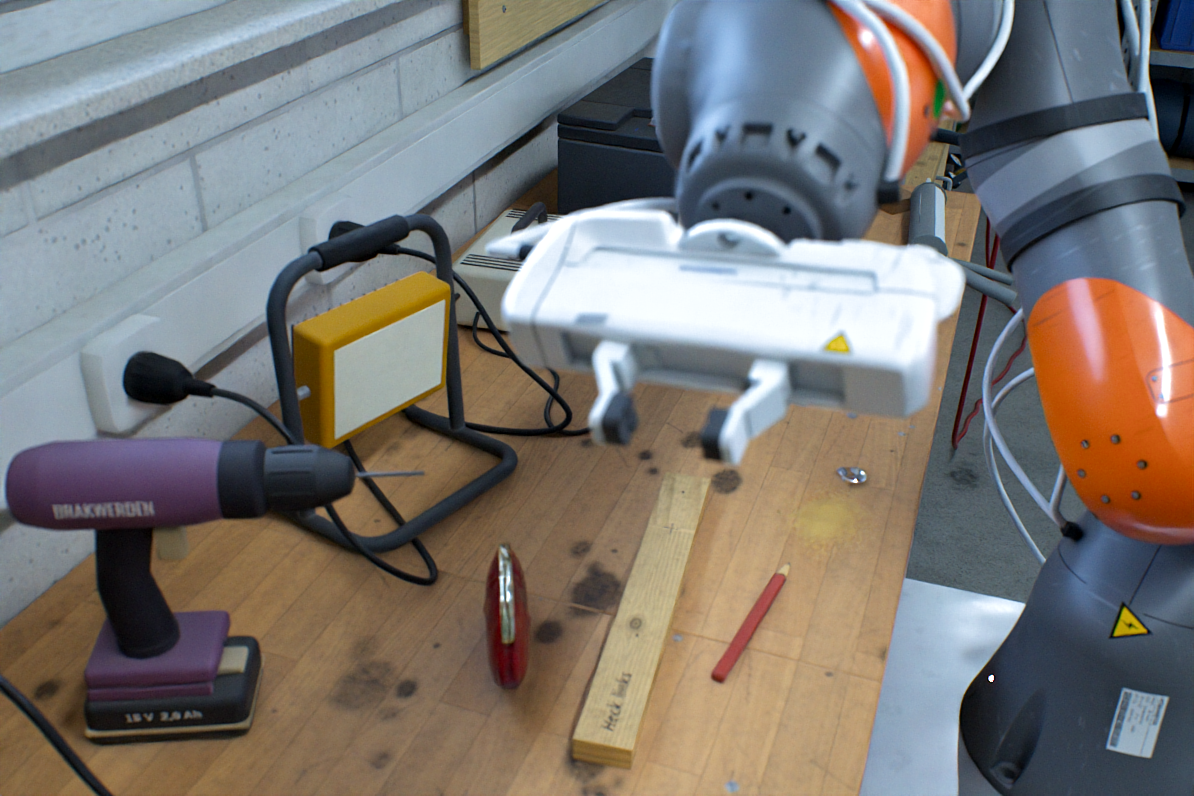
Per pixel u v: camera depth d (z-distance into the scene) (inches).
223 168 44.67
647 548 40.91
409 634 37.98
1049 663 38.97
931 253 21.04
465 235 66.83
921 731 43.18
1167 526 32.62
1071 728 38.57
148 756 33.32
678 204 23.43
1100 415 32.77
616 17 79.61
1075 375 33.50
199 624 34.09
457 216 65.34
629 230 22.15
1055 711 38.92
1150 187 33.80
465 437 47.43
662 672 36.69
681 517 42.55
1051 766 39.17
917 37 23.26
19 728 34.13
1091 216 33.92
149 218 41.23
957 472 111.28
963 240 68.32
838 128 22.00
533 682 36.20
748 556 41.91
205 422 46.60
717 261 21.49
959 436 116.05
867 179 22.34
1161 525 32.67
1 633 37.63
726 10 24.42
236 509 30.36
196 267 41.61
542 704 35.39
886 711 44.02
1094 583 37.88
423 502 44.39
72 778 32.58
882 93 22.83
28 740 33.74
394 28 54.91
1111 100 34.15
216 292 42.86
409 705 35.25
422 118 57.17
